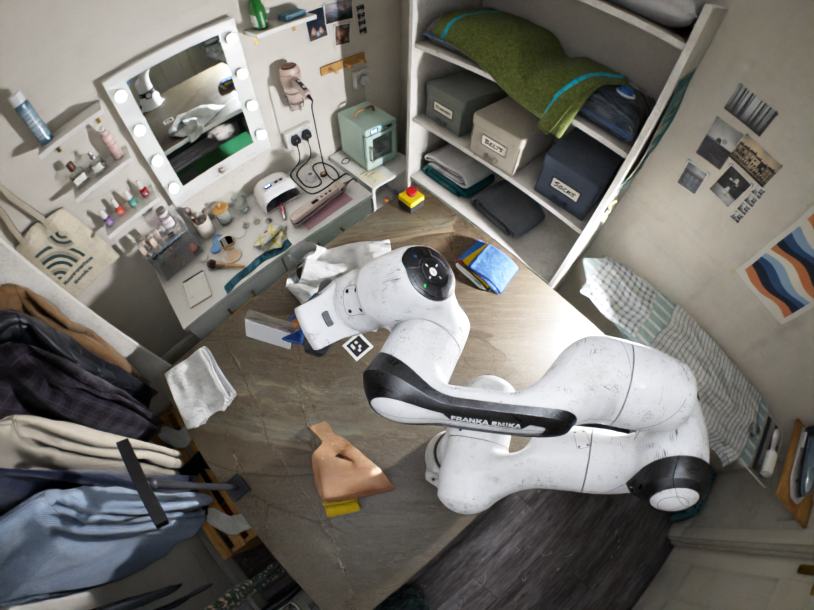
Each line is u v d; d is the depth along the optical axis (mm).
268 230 1396
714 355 1059
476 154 1188
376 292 401
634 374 337
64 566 406
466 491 507
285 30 1054
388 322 433
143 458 725
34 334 529
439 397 378
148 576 839
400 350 410
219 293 1291
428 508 821
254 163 1446
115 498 466
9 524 267
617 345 365
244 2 859
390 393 383
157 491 667
